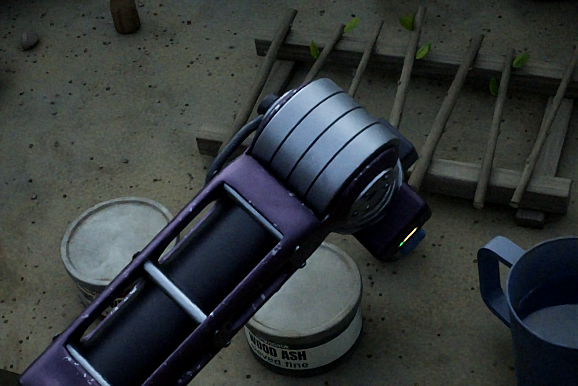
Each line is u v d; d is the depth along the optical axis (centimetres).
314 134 57.8
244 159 59.1
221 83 110.7
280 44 107.2
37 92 113.6
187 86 111.1
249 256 58.1
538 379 75.3
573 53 100.9
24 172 104.9
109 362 56.7
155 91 111.2
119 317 57.8
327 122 58.0
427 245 91.9
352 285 82.9
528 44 109.2
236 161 59.0
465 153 99.2
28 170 105.0
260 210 57.5
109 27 120.3
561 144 96.8
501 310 82.3
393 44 106.0
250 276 56.6
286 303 82.4
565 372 72.8
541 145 92.9
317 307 81.8
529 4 113.9
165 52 115.7
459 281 88.8
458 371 82.6
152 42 117.2
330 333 80.5
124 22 117.6
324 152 57.6
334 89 59.8
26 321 91.4
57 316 91.4
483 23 112.5
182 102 109.4
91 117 109.5
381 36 113.0
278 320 81.4
